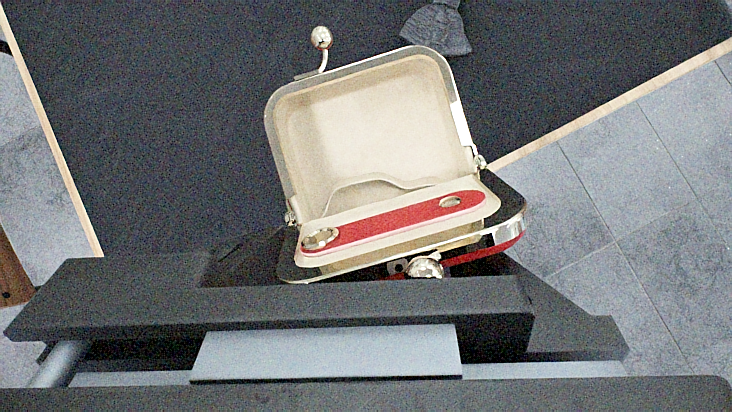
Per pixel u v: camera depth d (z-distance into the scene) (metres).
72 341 0.068
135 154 0.411
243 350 0.061
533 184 1.136
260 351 0.060
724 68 1.154
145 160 0.409
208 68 0.419
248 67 0.417
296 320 0.061
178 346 0.071
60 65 0.426
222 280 0.079
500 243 0.086
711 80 1.151
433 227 0.097
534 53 0.406
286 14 0.422
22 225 1.183
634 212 1.115
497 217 0.089
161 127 0.413
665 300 1.084
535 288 0.091
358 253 0.095
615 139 1.142
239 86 0.415
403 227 0.099
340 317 0.061
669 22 0.404
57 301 0.069
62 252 1.168
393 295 0.063
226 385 0.054
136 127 0.414
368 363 0.057
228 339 0.062
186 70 0.419
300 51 0.417
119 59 0.424
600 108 0.398
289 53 0.417
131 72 0.422
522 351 0.064
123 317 0.065
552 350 0.079
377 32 0.416
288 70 0.415
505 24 0.411
